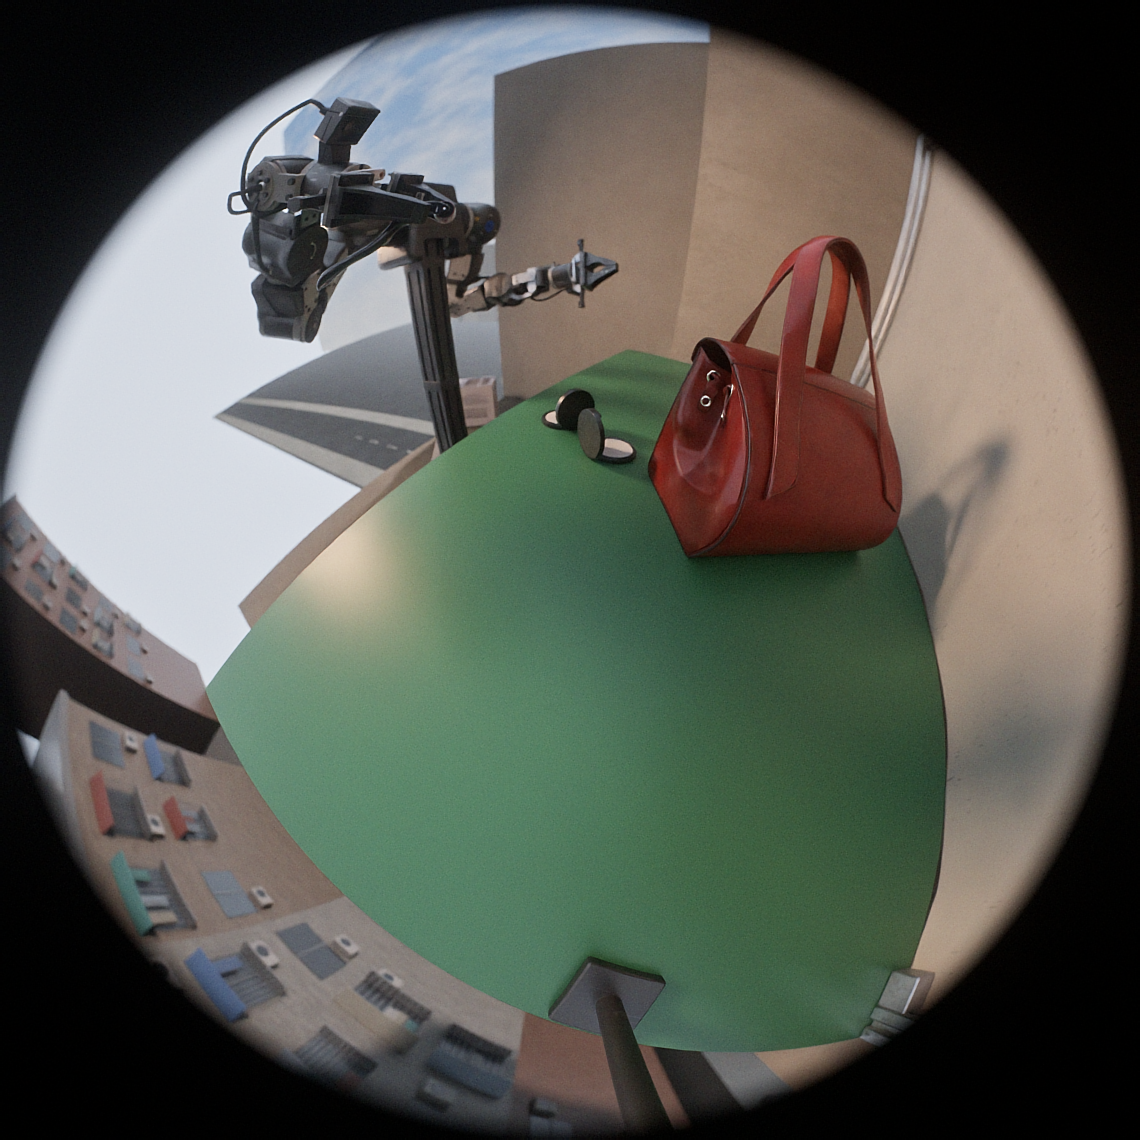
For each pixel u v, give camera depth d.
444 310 0.494
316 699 0.217
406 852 0.153
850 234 0.406
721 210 0.596
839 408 0.240
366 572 0.307
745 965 0.091
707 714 0.227
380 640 0.259
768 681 0.243
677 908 0.133
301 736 0.194
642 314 1.509
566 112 0.552
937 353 0.260
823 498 0.248
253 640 0.243
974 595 0.194
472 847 0.162
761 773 0.193
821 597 0.302
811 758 0.194
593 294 1.531
